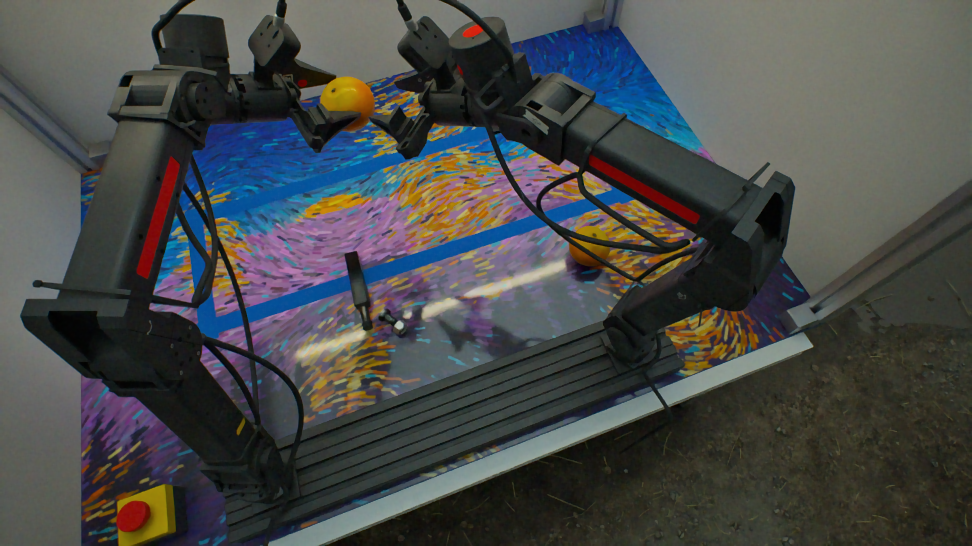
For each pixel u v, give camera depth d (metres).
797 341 0.908
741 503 1.455
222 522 0.787
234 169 1.094
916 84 0.645
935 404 1.571
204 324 0.934
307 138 0.636
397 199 1.053
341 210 1.043
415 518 1.449
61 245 0.957
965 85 0.593
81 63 0.943
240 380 0.594
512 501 1.467
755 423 1.553
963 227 0.608
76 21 0.882
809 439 1.530
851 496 1.459
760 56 0.872
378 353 0.905
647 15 1.145
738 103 0.959
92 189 1.075
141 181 0.465
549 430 0.842
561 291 0.954
